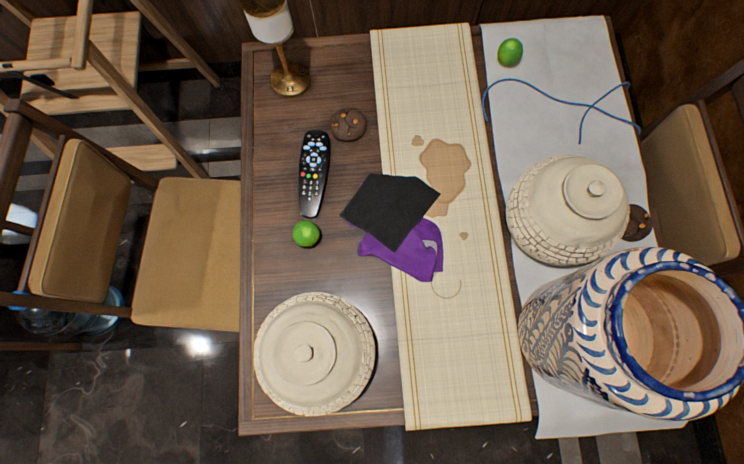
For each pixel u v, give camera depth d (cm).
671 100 145.3
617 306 51.3
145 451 146.3
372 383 78.7
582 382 57.9
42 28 129.7
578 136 89.7
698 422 141.7
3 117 179.4
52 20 130.3
